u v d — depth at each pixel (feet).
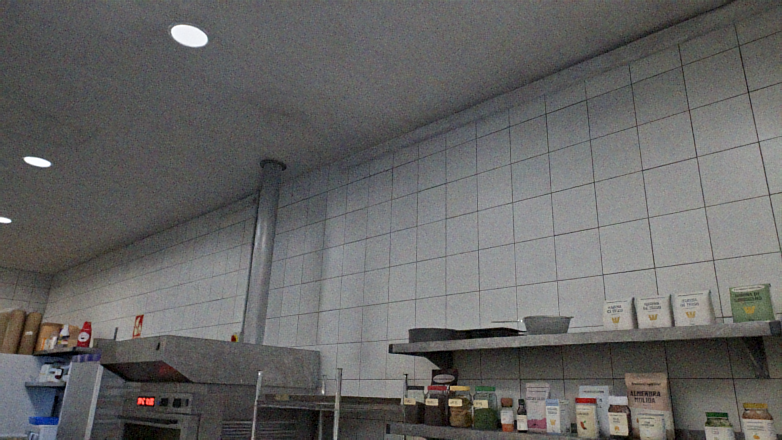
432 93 9.265
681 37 7.170
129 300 18.049
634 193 7.202
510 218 8.455
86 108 10.131
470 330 7.556
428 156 10.056
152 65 8.733
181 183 13.594
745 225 6.215
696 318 5.866
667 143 7.070
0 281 23.456
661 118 7.212
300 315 11.487
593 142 7.806
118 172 13.041
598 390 6.412
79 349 16.868
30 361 19.477
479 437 6.753
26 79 9.246
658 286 6.696
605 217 7.394
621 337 5.883
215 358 9.016
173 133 10.994
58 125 10.804
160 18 7.631
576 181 7.833
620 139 7.533
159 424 9.109
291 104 9.760
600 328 7.056
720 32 6.965
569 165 7.978
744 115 6.518
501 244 8.447
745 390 5.819
